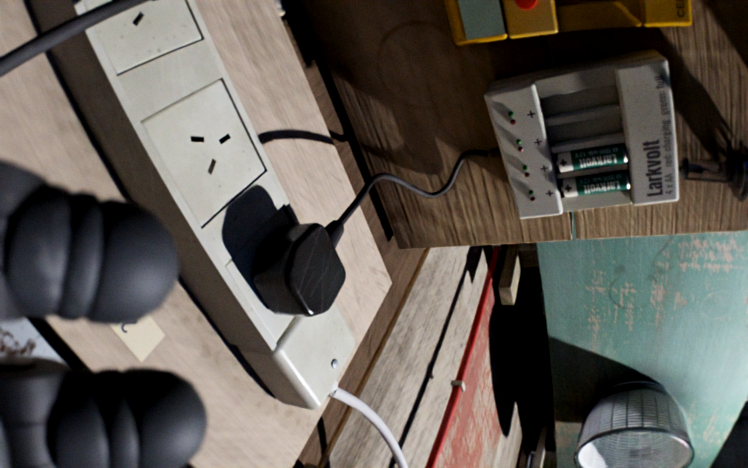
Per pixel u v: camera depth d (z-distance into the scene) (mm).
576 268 670
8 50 124
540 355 1470
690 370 691
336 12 318
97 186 166
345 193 346
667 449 739
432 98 335
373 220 431
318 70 359
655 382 748
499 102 279
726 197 272
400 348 466
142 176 166
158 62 157
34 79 137
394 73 334
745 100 224
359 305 355
